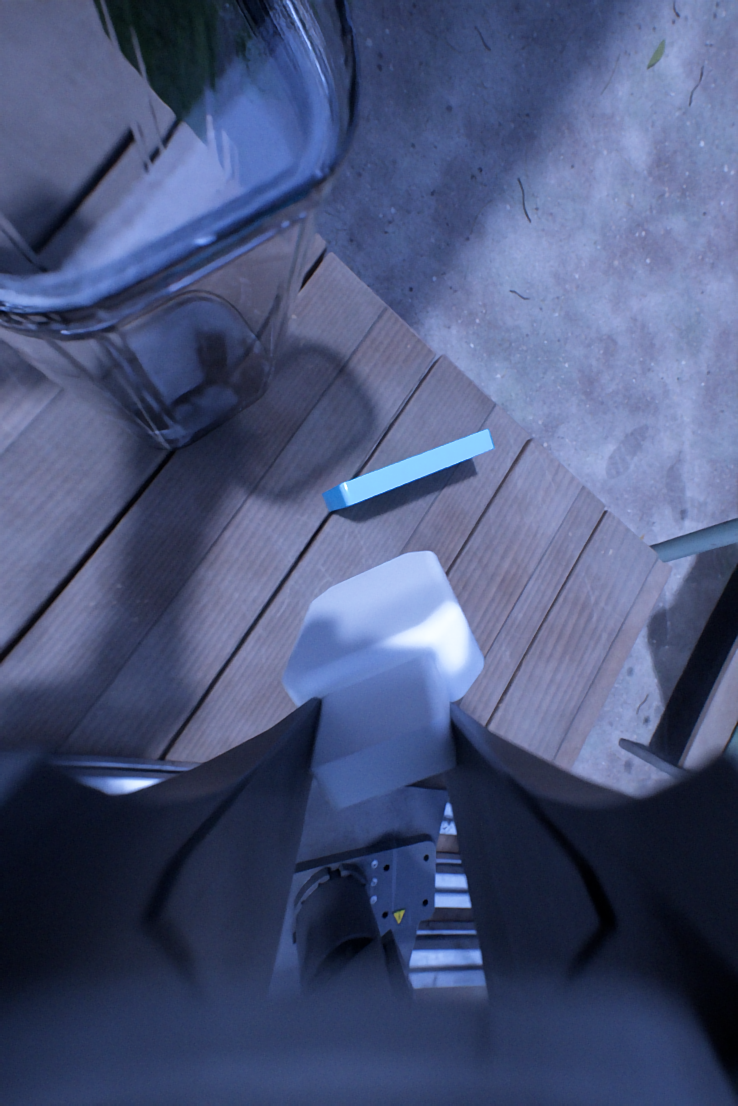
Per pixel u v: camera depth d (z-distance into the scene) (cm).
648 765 156.5
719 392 163.0
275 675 37.1
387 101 115.7
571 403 140.2
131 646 33.2
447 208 122.6
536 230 133.1
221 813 5.9
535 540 46.3
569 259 137.7
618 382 146.6
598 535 49.4
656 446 153.6
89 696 32.4
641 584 51.9
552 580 47.3
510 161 129.0
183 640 34.5
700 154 153.5
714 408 162.5
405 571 18.6
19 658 31.0
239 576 35.8
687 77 149.4
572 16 133.7
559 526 47.4
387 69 115.5
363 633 14.7
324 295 37.6
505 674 45.5
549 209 134.4
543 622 47.6
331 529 38.4
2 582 30.5
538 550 46.5
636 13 141.2
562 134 134.7
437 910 43.4
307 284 37.1
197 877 5.2
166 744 34.4
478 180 125.7
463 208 124.4
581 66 135.7
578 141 136.8
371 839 36.8
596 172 139.7
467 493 43.2
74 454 31.7
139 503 33.1
